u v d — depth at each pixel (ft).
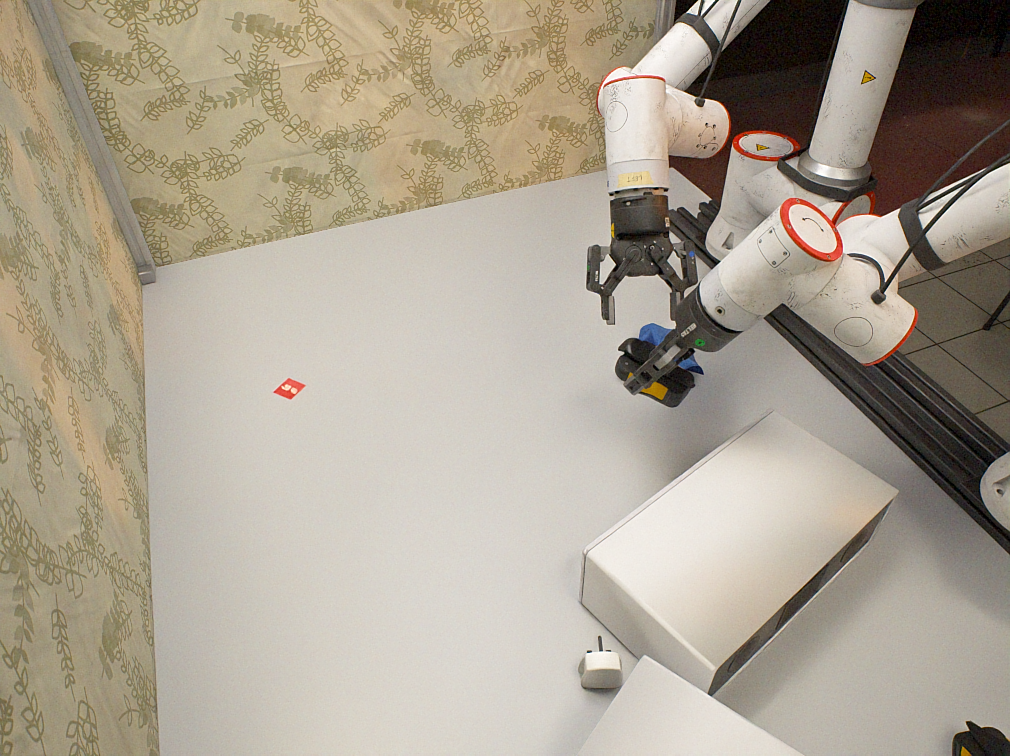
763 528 2.843
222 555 3.275
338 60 4.606
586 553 2.794
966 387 7.552
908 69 14.114
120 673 2.500
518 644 2.927
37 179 3.129
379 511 3.434
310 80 4.621
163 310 4.648
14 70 3.198
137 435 3.666
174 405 4.001
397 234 5.233
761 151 4.188
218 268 4.983
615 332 4.354
